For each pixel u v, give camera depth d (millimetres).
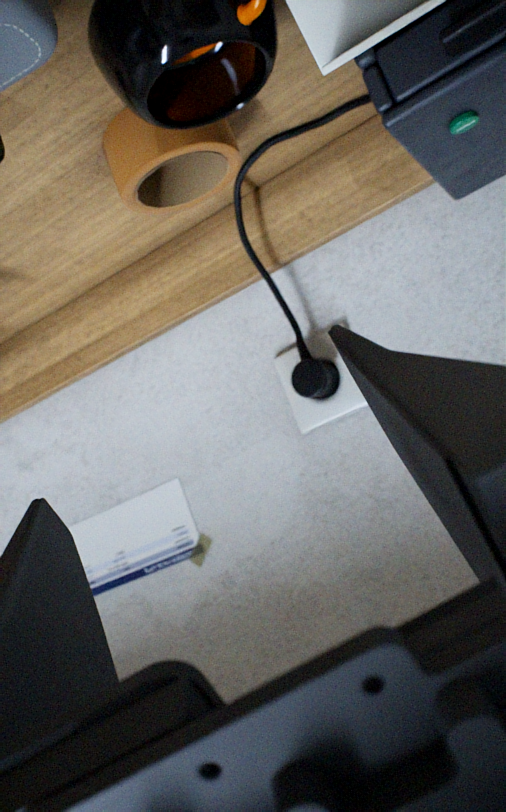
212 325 841
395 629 85
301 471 799
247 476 825
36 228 710
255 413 820
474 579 725
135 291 859
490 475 97
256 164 747
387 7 293
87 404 915
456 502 117
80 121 582
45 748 100
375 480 765
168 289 841
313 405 778
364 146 744
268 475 815
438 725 87
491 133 545
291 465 803
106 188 688
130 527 889
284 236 781
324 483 788
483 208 717
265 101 648
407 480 751
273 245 786
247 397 824
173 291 838
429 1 263
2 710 126
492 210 713
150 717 94
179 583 864
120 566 896
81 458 920
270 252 788
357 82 672
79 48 508
